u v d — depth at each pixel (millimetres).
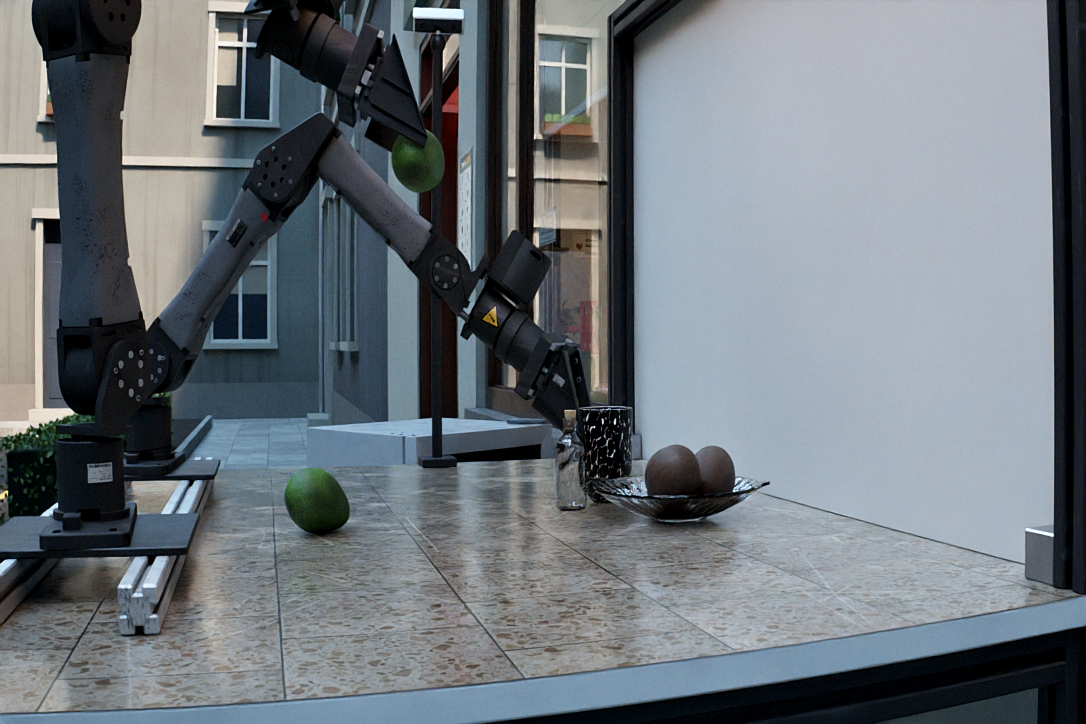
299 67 1159
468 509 1357
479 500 1436
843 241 1292
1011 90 1000
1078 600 850
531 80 3870
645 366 1936
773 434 1465
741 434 1560
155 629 724
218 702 594
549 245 3614
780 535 1169
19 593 776
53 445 5835
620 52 1987
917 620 798
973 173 1056
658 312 1874
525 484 1604
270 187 1358
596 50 3339
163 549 827
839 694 779
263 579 925
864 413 1248
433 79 1842
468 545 1113
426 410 6234
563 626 794
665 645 743
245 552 1043
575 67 3562
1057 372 885
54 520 854
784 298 1435
